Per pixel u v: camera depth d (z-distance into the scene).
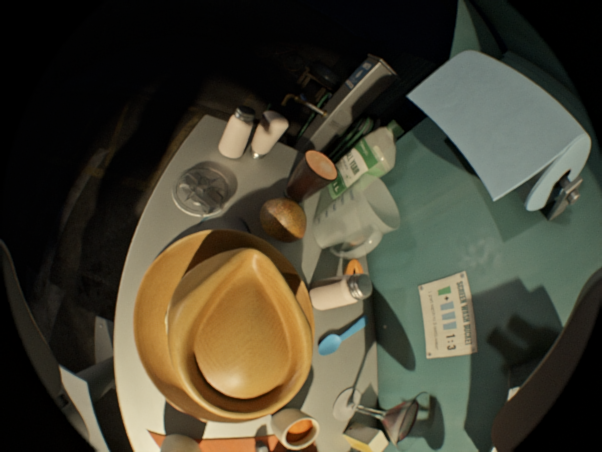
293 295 0.161
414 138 0.369
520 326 0.100
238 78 2.301
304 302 0.276
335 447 0.159
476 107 0.112
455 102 0.137
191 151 0.284
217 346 0.114
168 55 1.595
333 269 0.358
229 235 0.251
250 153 0.364
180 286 0.137
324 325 0.288
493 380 0.096
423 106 0.184
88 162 0.628
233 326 0.128
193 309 0.108
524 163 0.070
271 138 0.318
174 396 0.109
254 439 0.126
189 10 1.689
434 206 0.303
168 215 0.219
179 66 1.631
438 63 1.198
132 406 0.067
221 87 1.920
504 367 0.092
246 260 0.164
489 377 0.105
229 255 0.156
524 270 0.124
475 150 0.120
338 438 0.174
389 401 0.234
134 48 1.134
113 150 0.808
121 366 0.092
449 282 0.241
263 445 0.114
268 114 0.288
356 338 0.311
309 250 0.345
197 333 0.114
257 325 0.138
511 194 0.160
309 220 0.381
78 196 0.542
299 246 0.336
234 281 0.156
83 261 0.493
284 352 0.146
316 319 0.286
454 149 0.270
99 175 0.693
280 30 3.138
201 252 0.229
